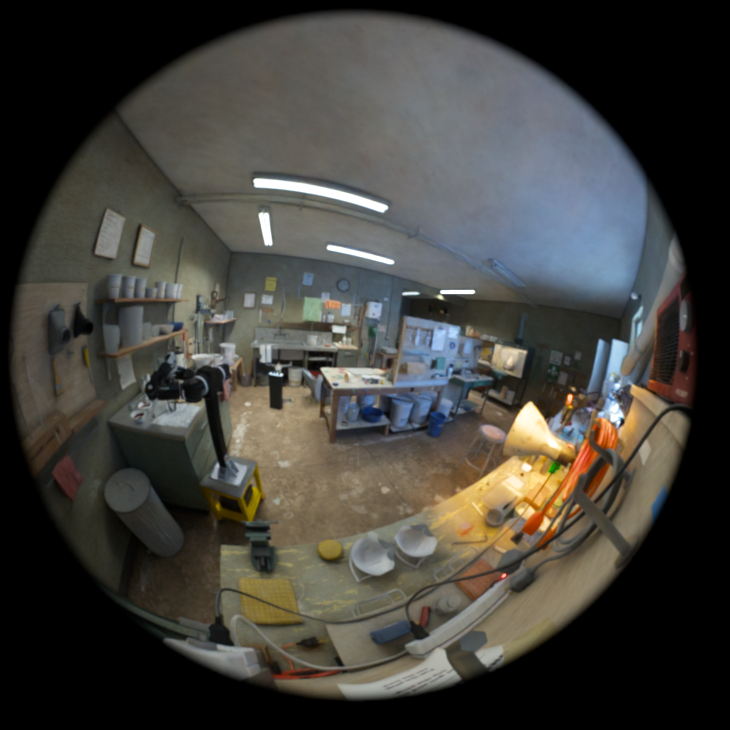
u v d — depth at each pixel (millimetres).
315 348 3802
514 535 246
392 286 4681
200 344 2401
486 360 5008
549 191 535
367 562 361
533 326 3578
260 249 3221
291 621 140
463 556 342
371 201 1395
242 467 1113
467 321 5720
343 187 1273
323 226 2182
